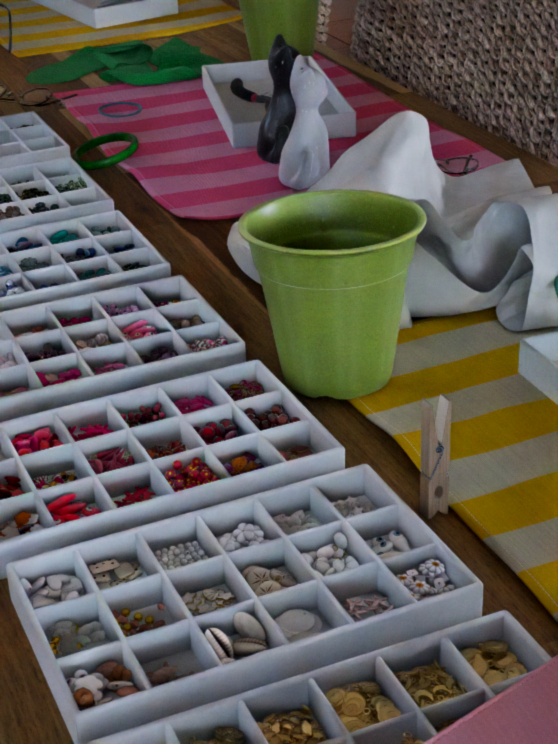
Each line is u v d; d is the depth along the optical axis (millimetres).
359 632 639
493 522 742
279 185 1217
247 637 652
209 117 1399
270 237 880
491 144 1296
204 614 651
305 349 842
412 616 649
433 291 933
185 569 685
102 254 1051
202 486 747
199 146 1320
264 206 874
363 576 682
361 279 808
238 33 1700
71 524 720
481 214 1043
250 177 1238
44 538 716
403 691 598
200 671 640
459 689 616
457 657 617
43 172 1234
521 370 887
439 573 684
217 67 1484
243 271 1023
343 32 4599
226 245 1103
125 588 674
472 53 1413
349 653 642
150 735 584
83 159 1302
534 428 829
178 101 1453
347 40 4506
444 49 1465
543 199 922
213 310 943
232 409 831
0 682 645
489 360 909
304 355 845
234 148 1310
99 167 1264
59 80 1536
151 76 1497
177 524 721
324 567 695
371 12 1583
